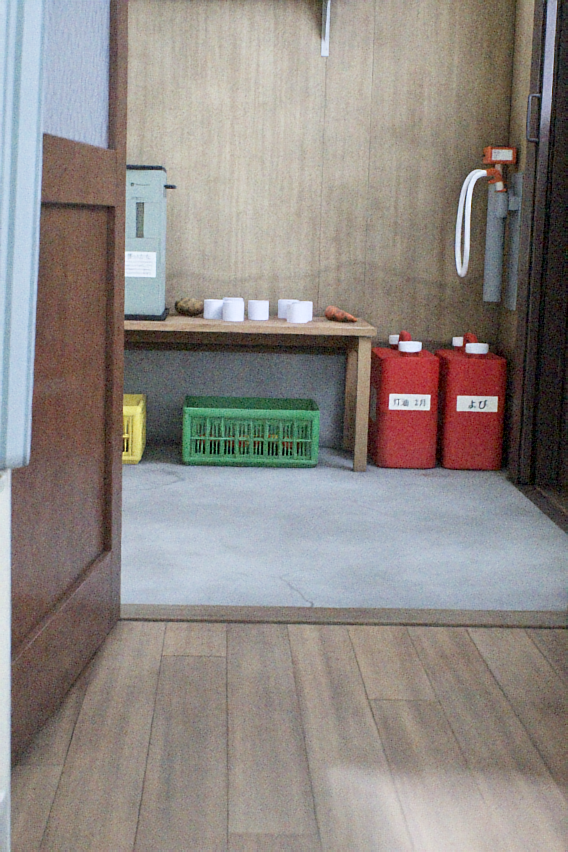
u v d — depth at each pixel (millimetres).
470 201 4361
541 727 2125
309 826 1752
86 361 2295
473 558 3201
